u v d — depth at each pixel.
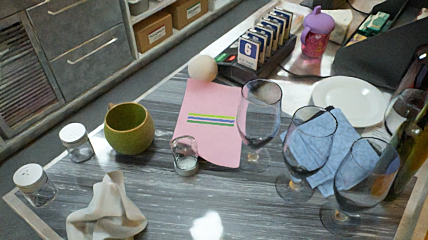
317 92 0.789
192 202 0.599
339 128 0.683
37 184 0.544
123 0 1.881
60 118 1.943
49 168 0.641
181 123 0.727
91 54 1.811
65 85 1.814
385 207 0.603
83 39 1.777
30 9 1.483
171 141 0.644
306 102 0.788
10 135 1.679
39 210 0.581
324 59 0.906
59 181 0.622
